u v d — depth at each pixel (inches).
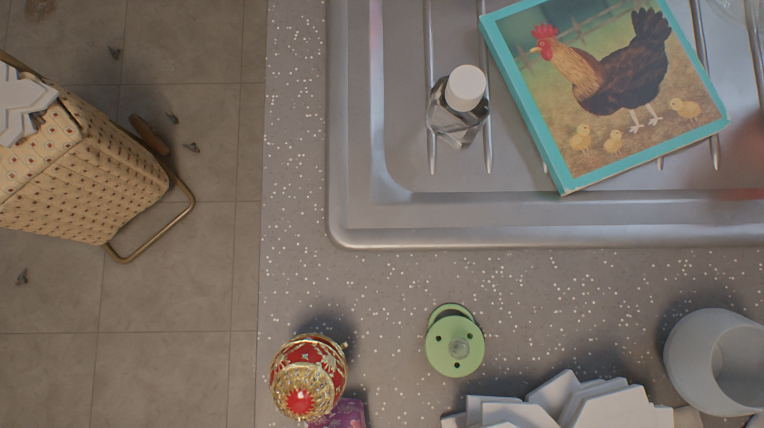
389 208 15.18
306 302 14.77
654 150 15.10
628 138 15.17
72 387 48.71
